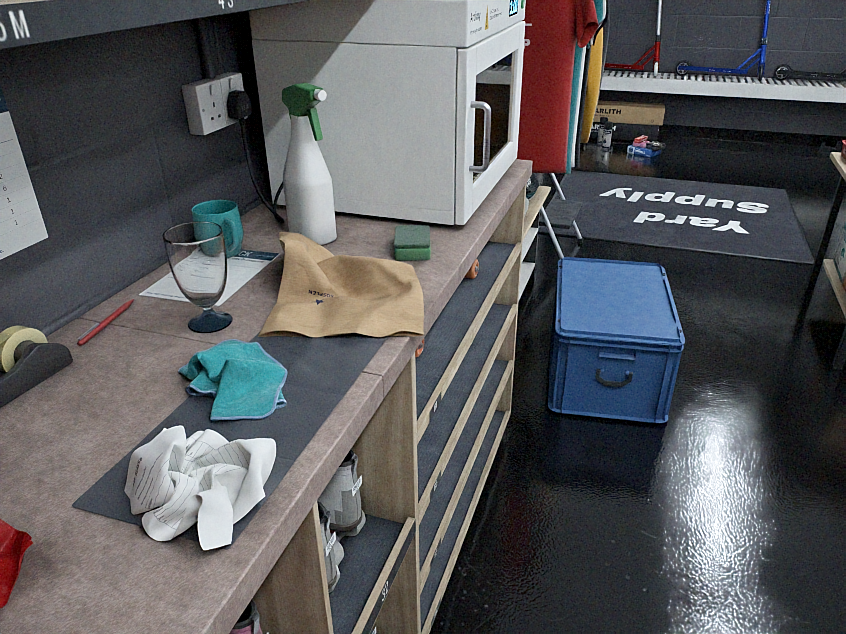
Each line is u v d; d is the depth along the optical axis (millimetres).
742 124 5273
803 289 3058
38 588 592
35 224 927
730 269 3248
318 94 1101
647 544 1771
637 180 4439
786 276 3177
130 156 1081
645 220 3803
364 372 889
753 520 1842
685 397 2340
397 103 1231
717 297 2994
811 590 1643
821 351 2597
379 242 1271
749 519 1845
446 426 1466
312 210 1216
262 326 995
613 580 1672
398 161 1286
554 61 2014
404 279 1032
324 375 879
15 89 870
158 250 1178
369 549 1170
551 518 1853
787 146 5179
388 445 1138
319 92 1101
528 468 2029
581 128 2340
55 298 982
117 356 925
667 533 1803
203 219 1157
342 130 1292
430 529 1462
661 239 3560
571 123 2176
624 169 4680
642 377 2141
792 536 1792
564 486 1961
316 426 786
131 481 683
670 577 1679
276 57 1264
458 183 1268
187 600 580
